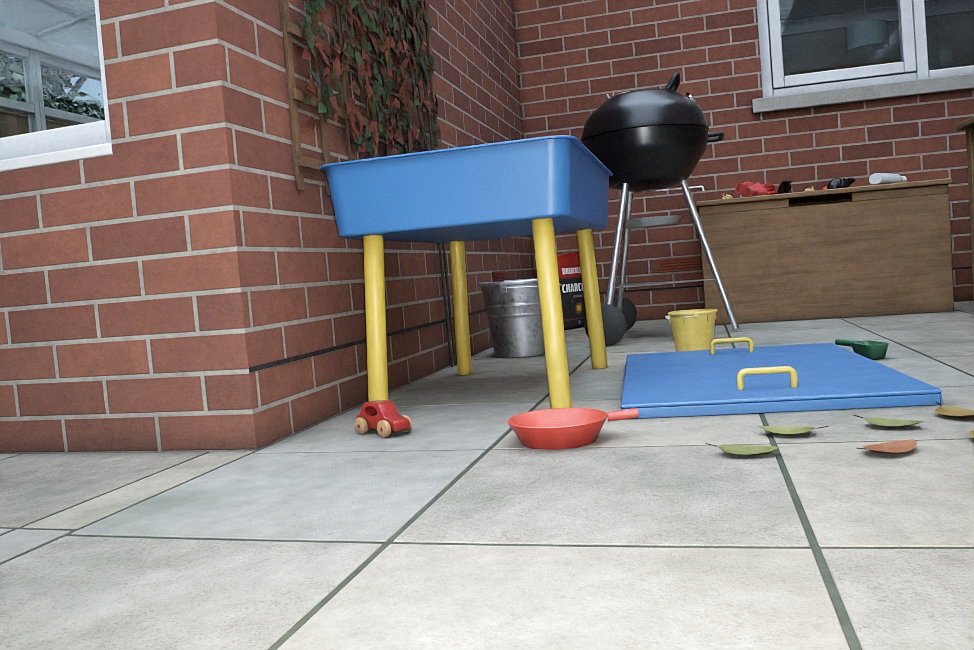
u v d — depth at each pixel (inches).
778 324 122.89
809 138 142.86
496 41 139.44
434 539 34.91
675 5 147.02
